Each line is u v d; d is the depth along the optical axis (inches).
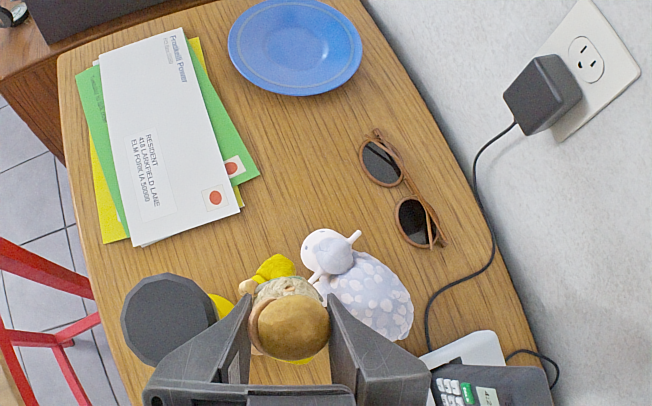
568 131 10.84
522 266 15.49
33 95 25.32
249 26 17.46
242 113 16.63
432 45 16.61
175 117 16.01
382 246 15.33
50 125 29.45
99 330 43.70
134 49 17.04
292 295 6.48
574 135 10.83
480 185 16.93
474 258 15.51
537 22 10.52
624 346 10.09
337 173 16.14
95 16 22.41
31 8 18.86
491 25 12.65
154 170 15.22
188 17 18.19
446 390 11.09
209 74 17.14
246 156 15.83
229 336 5.49
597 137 9.87
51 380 40.55
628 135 8.62
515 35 11.74
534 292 15.03
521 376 7.84
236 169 15.60
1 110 51.86
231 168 15.59
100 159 15.22
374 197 15.95
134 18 23.75
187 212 14.81
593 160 10.32
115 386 41.66
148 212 14.67
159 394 4.04
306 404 3.96
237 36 17.09
